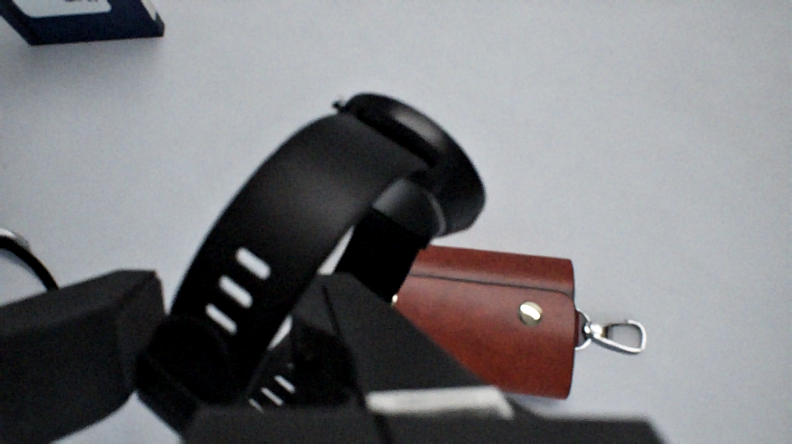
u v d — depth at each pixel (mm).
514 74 333
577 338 271
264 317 90
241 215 93
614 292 283
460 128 322
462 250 278
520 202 304
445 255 275
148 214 317
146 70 352
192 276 94
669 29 336
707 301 279
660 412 262
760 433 256
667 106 318
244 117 335
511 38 342
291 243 90
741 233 290
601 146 312
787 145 305
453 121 324
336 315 95
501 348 253
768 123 310
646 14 341
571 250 293
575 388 269
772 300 277
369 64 342
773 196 295
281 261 90
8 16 340
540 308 255
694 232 292
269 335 90
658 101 320
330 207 92
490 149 316
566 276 265
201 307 94
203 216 314
